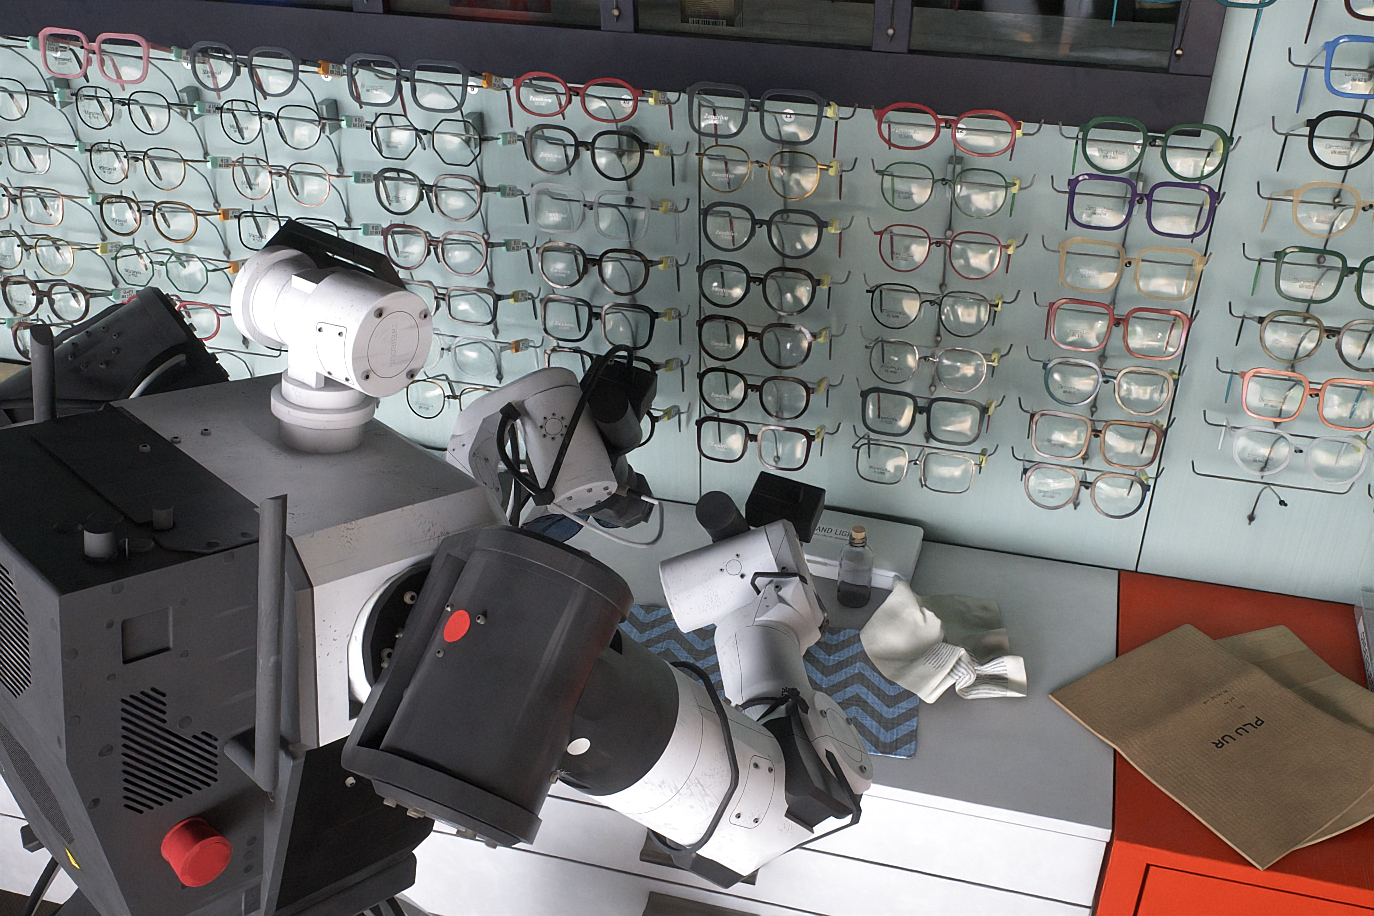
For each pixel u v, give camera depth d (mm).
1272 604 1580
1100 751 1382
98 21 1576
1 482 745
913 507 1670
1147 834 1290
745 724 837
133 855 747
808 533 1270
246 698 763
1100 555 1637
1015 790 1337
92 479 760
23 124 1713
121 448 800
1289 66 1291
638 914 1556
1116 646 1539
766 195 1501
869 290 1387
